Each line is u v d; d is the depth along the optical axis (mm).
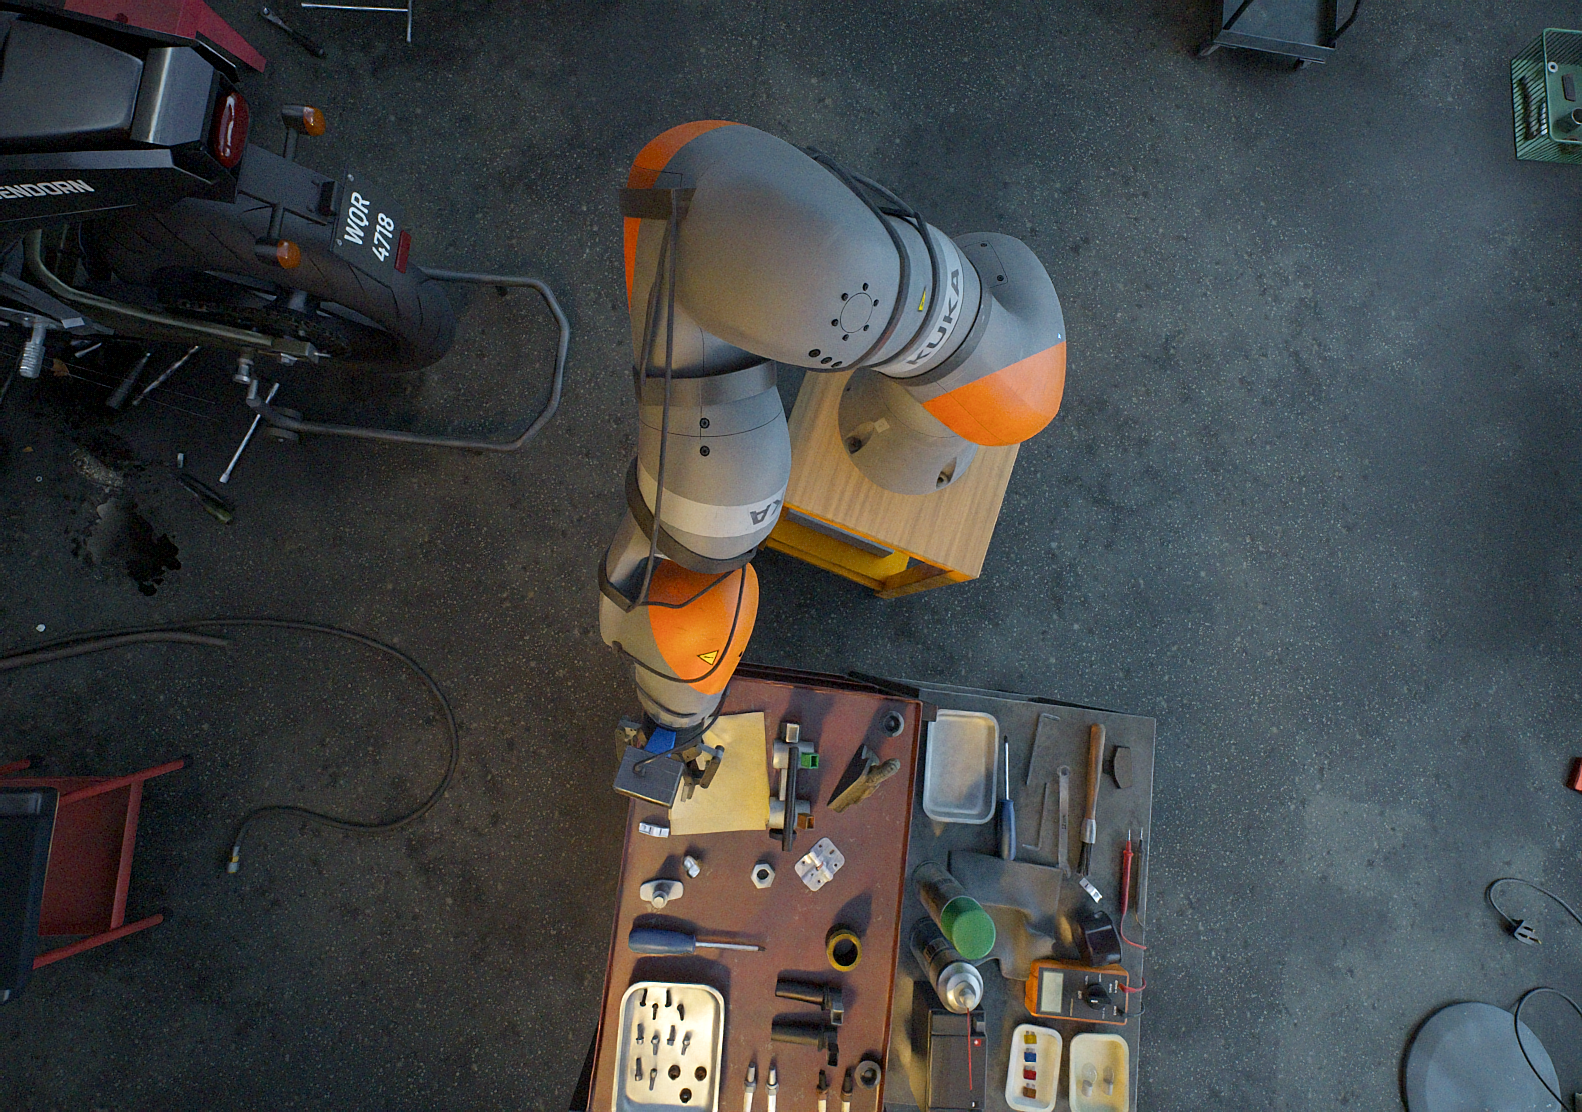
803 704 1056
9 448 1776
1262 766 1913
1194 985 1828
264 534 1795
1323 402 2062
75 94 944
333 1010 1672
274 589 1780
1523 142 2215
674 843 1018
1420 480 2053
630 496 641
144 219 1228
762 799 1028
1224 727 1919
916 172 2056
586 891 1747
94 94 945
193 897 1680
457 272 1850
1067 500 1966
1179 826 1876
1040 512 1956
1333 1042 1836
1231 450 2021
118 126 944
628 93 2020
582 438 1887
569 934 1732
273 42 1960
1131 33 2168
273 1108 1638
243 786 1718
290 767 1731
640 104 2018
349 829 1710
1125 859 1192
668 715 797
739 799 1028
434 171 1948
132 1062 1630
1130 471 1990
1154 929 1838
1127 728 1230
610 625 746
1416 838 1920
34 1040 1622
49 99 944
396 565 1810
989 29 2133
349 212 1189
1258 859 1881
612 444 1891
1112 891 1193
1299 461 2033
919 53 2105
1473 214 2176
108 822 1594
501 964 1712
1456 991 1876
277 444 1825
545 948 1724
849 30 2097
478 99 1984
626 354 1924
